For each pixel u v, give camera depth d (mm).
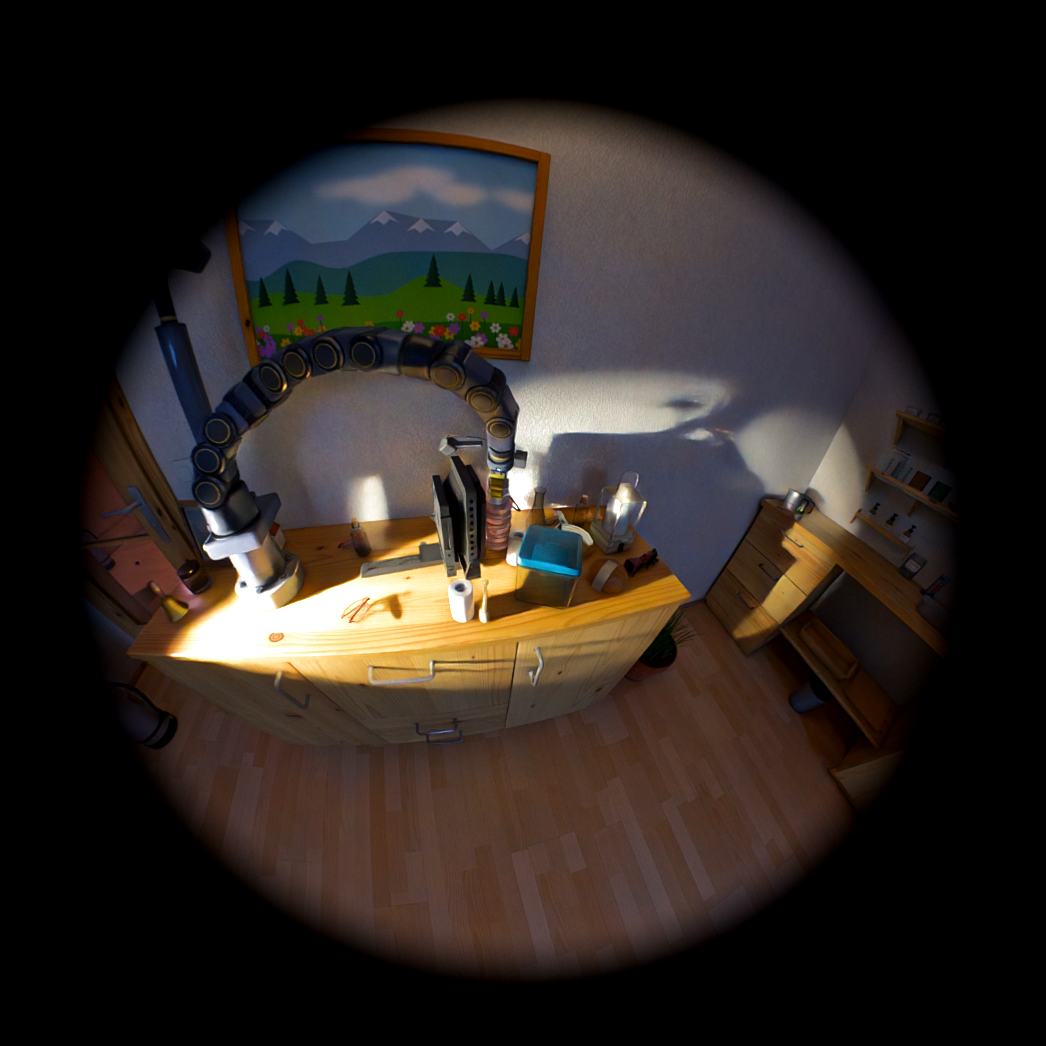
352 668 457
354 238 308
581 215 370
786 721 988
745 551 1329
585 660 675
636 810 761
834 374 758
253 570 404
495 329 502
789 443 971
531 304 474
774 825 612
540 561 473
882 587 622
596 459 800
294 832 545
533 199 330
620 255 438
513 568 630
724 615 1488
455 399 597
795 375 732
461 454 690
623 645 684
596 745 993
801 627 1155
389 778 800
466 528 486
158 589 323
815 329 607
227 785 578
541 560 475
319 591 505
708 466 931
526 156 265
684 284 495
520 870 592
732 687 1195
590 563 667
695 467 918
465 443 433
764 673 1248
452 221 335
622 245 422
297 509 640
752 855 543
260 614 428
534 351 565
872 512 891
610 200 350
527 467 764
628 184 326
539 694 767
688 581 1467
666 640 1108
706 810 723
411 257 364
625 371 639
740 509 1176
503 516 621
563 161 287
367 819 658
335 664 437
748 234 400
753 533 1267
